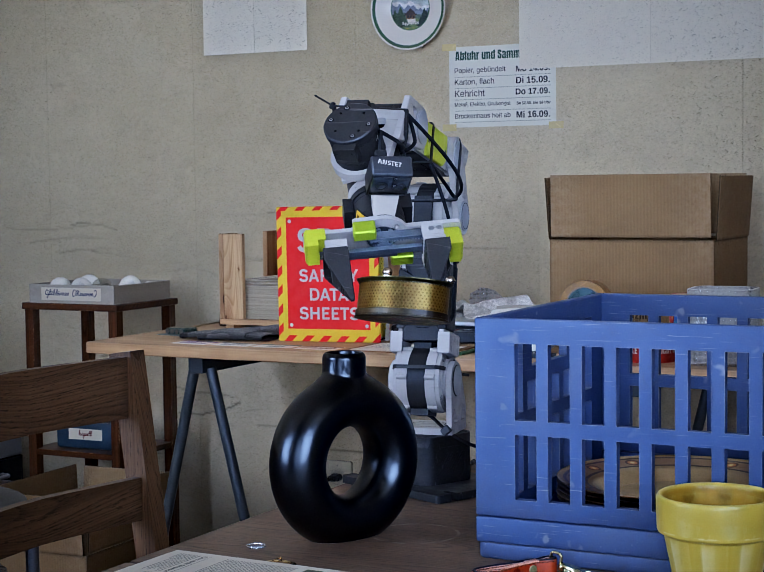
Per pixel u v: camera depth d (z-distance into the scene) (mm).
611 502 1483
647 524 1468
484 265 4171
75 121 4755
